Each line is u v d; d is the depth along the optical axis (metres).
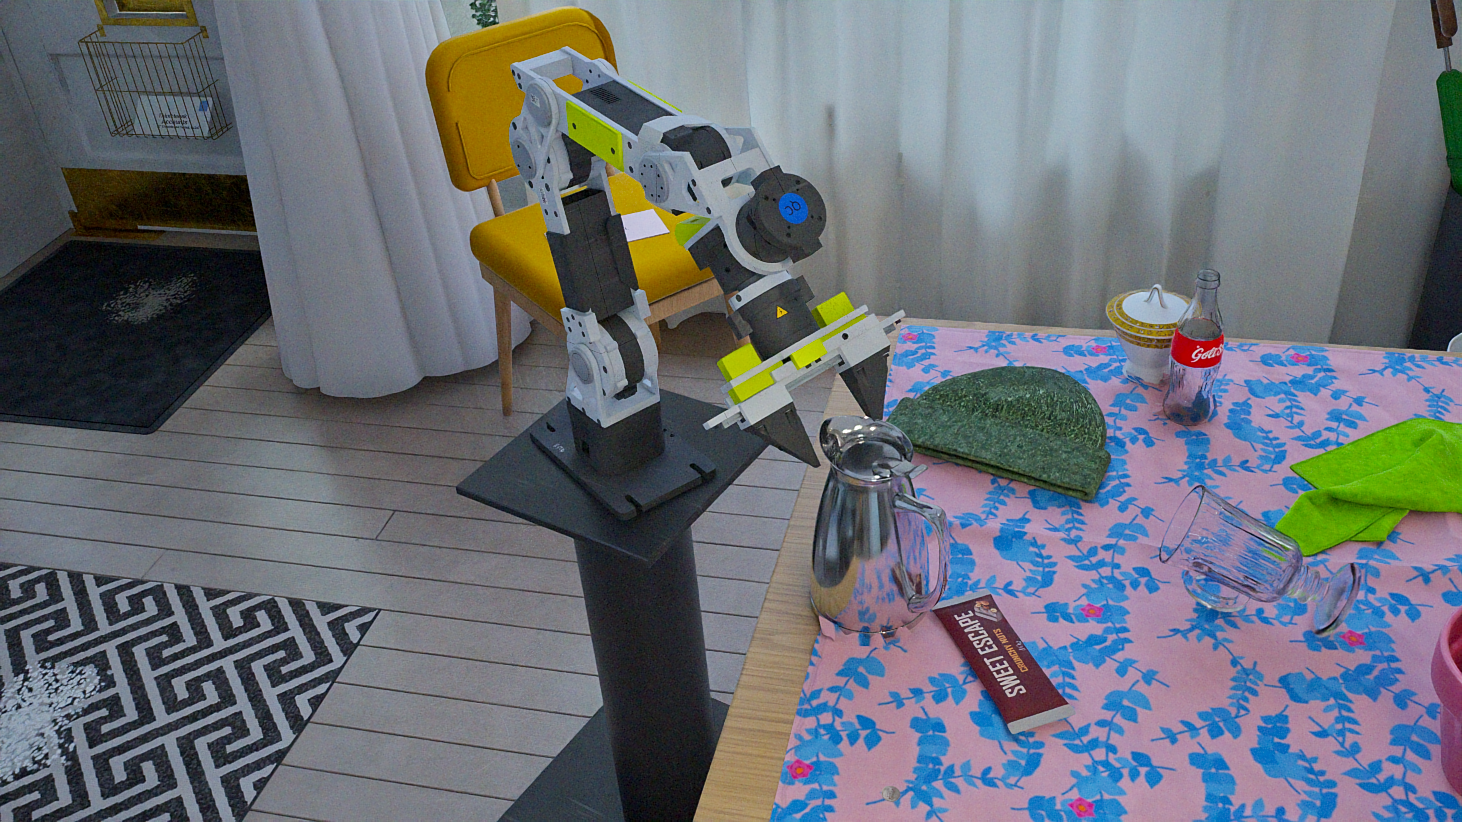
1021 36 2.505
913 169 2.793
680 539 1.560
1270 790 1.035
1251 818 1.015
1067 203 2.723
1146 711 1.107
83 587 2.506
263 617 2.404
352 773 2.099
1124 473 1.364
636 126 1.186
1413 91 2.483
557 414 1.612
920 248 2.889
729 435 1.552
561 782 2.036
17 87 3.589
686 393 2.915
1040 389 1.454
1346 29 2.367
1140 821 1.019
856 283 2.913
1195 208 2.715
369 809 2.038
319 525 2.621
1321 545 1.252
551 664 2.265
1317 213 2.561
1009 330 1.609
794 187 1.076
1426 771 1.039
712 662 2.243
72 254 3.675
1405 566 1.215
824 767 1.083
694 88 2.810
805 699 1.144
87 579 2.525
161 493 2.744
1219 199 2.623
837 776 1.074
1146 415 1.437
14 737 2.202
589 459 1.503
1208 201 2.704
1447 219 2.452
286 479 2.754
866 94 2.668
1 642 2.397
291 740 2.158
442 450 2.801
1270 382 1.482
